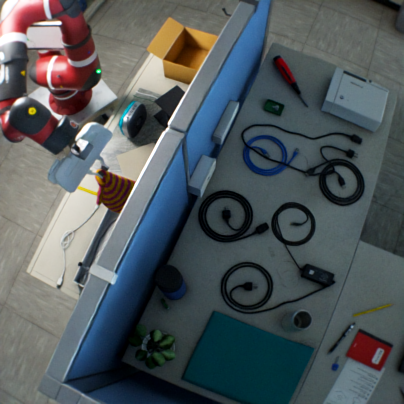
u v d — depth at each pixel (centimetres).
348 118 158.3
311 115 161.5
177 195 131.2
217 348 133.9
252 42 144.9
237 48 125.8
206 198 150.1
